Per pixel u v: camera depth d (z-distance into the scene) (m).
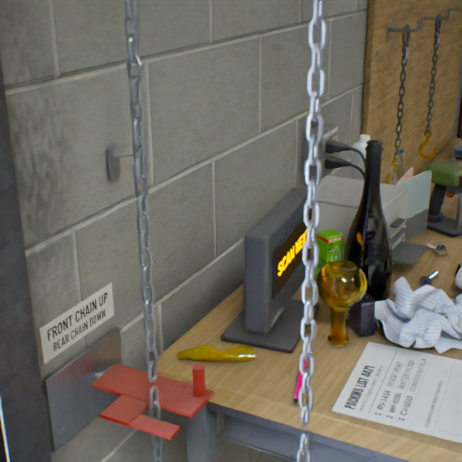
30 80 0.866
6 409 0.814
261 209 1.552
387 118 2.278
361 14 1.947
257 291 1.118
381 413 1.025
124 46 1.021
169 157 1.179
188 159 1.236
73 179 0.967
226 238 1.420
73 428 1.047
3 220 0.762
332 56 1.794
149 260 0.892
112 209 1.064
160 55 1.115
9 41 0.824
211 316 1.313
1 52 0.816
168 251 1.224
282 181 1.633
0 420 0.879
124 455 1.202
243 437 1.240
